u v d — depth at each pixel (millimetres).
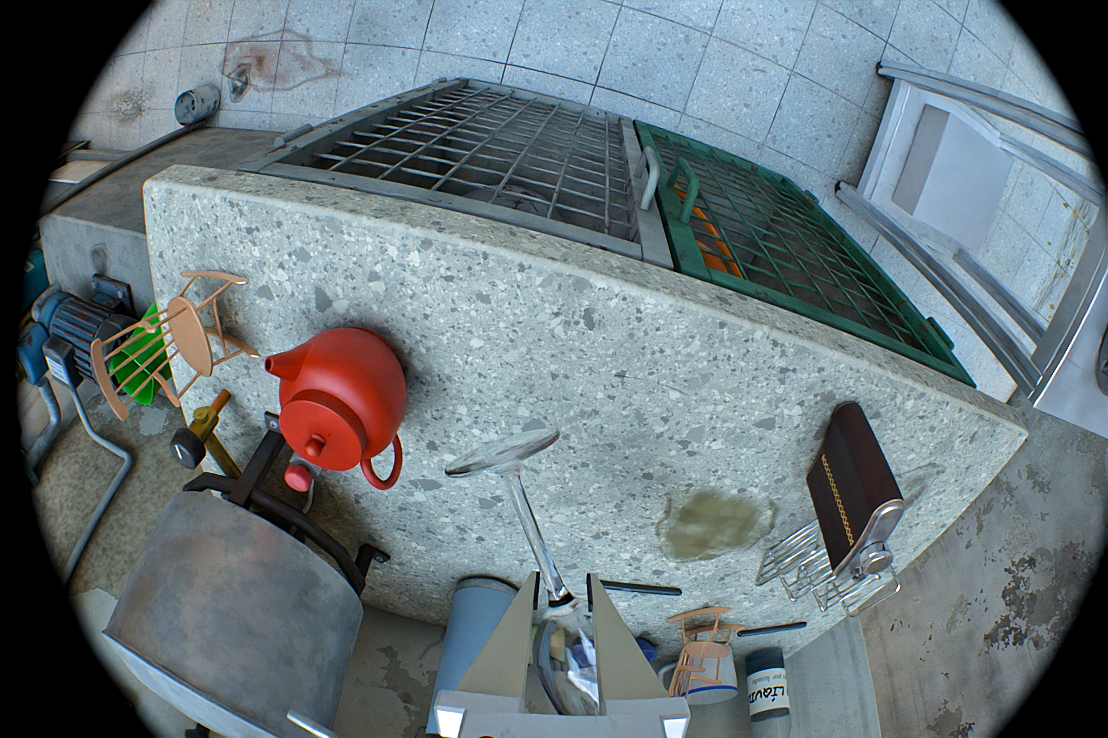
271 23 846
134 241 554
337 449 301
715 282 379
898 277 1183
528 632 194
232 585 289
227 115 988
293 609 318
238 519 330
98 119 907
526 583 240
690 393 365
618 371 357
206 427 356
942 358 463
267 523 344
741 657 679
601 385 365
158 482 631
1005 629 1056
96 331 519
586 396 372
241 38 857
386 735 491
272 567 324
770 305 364
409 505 468
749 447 395
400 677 568
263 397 397
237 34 848
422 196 355
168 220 292
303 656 304
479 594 511
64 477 520
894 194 905
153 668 199
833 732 612
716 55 911
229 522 324
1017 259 1081
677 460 407
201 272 316
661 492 432
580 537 478
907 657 1487
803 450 395
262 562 320
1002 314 1202
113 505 550
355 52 922
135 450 649
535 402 378
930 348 487
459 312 335
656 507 445
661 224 445
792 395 361
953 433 379
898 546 489
